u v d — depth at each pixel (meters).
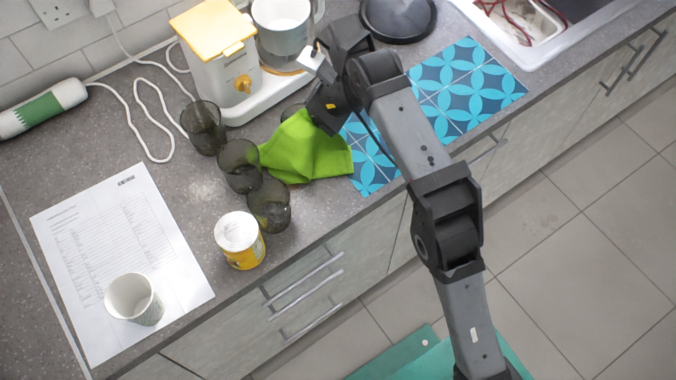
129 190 1.068
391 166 1.093
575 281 1.922
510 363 0.926
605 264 1.951
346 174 1.085
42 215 1.043
